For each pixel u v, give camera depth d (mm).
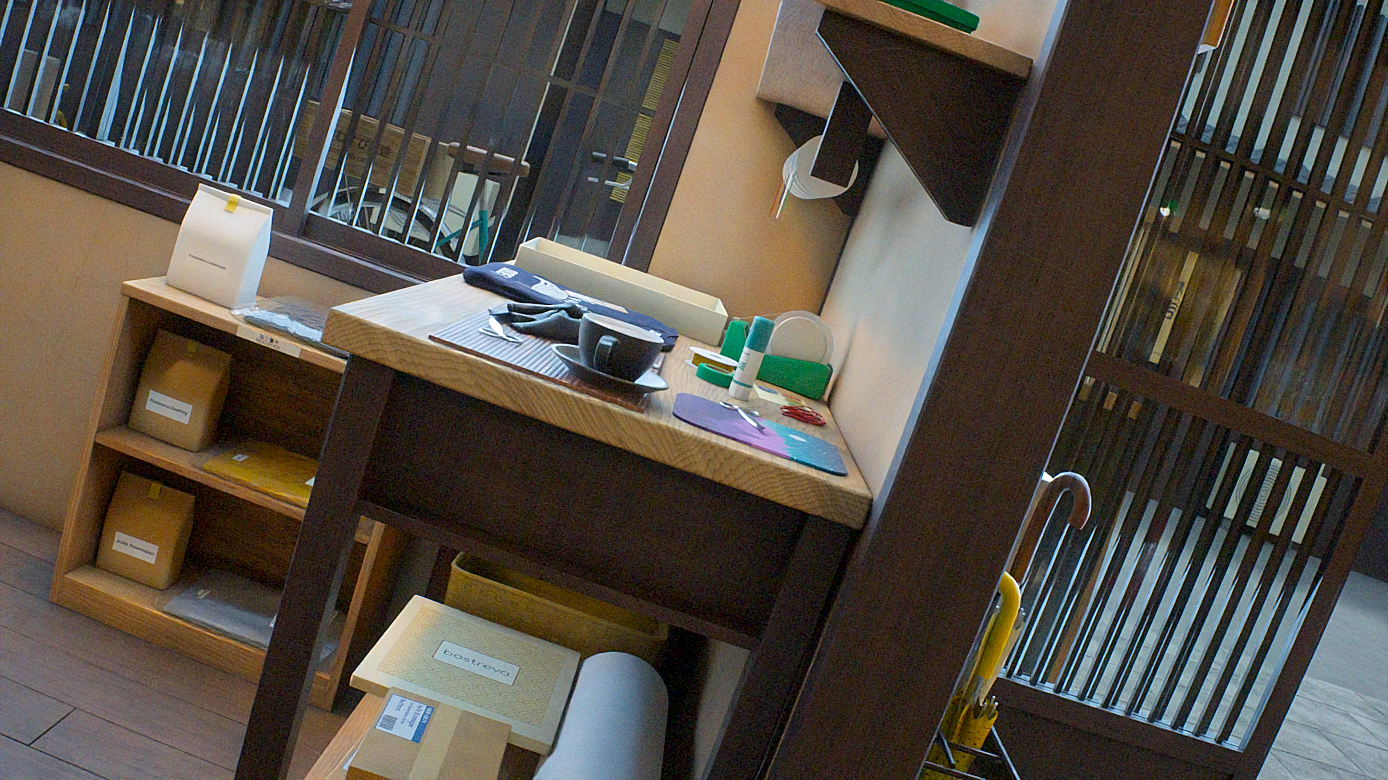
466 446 1159
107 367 1893
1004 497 1038
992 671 1445
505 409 1153
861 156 2041
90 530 2004
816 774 1077
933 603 1052
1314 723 4029
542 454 1157
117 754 1612
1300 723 3974
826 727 1071
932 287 1187
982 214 1067
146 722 1720
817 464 1141
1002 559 1045
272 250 2131
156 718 1741
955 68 1064
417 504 1168
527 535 1168
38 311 2166
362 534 1918
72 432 2195
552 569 1136
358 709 1728
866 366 1427
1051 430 1029
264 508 2190
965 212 1081
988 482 1037
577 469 1158
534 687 1683
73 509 1928
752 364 1385
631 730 1600
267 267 2142
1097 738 2253
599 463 1157
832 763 1075
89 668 1800
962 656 1058
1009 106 1067
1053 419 1028
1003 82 1064
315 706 1961
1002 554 1045
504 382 1093
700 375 1451
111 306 2160
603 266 2072
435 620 1789
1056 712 2238
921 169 1077
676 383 1350
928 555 1047
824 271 2114
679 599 1173
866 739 1071
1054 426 1028
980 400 1027
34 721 1606
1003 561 1046
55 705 1666
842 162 1493
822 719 1070
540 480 1161
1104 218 1004
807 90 1717
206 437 2014
